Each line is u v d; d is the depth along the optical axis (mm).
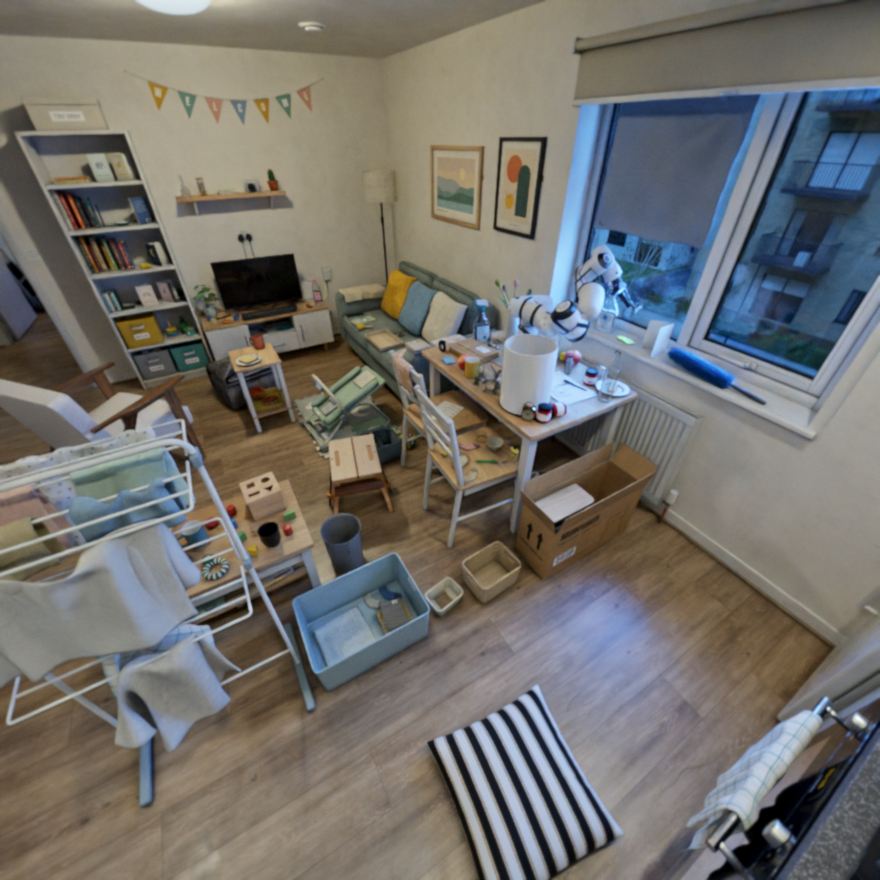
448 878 1198
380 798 1351
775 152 1553
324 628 1807
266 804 1337
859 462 1485
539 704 1494
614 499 1907
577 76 1953
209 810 1323
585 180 2262
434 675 1668
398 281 3639
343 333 4011
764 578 1929
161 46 2750
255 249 3708
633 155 2030
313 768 1417
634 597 1946
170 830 1281
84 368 3501
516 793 1256
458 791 1292
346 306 3848
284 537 1730
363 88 3473
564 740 1482
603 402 1994
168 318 3616
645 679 1648
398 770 1413
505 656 1728
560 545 1898
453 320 2987
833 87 1228
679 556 2135
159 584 893
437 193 3315
